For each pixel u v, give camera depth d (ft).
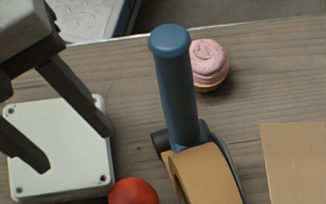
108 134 1.896
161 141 2.335
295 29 2.628
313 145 1.925
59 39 1.503
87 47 2.454
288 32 2.619
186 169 1.980
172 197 2.400
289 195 1.852
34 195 2.135
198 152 2.038
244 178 2.464
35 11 1.412
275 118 2.535
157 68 1.840
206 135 2.159
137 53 2.485
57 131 2.189
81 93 1.719
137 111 2.440
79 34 4.437
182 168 1.984
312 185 1.893
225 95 2.516
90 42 2.467
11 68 1.506
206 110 2.490
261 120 2.523
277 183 1.844
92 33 4.456
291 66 2.592
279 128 1.887
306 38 2.629
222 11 5.636
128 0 4.750
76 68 2.430
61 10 4.448
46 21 1.457
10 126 1.780
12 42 1.445
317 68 2.611
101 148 2.205
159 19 5.515
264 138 1.858
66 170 2.168
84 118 1.801
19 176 2.136
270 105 2.542
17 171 2.138
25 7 1.405
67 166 2.172
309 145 1.919
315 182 1.899
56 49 1.519
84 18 4.467
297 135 1.909
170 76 1.843
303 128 1.923
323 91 2.595
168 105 1.967
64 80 1.655
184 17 5.560
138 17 5.484
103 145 2.208
